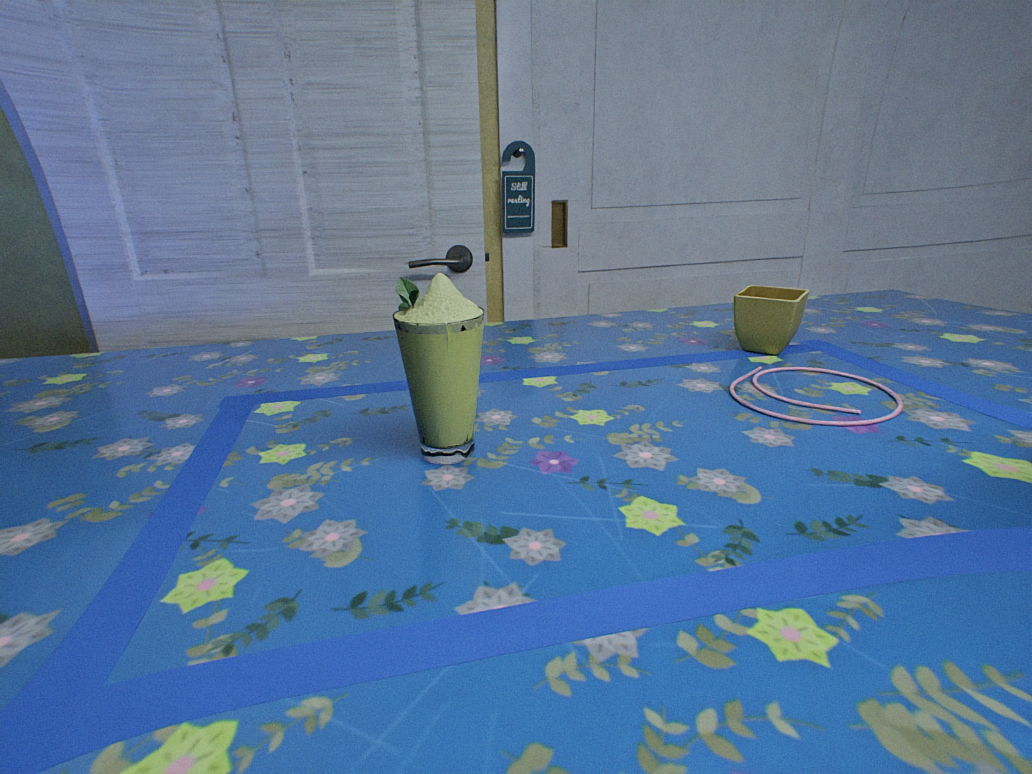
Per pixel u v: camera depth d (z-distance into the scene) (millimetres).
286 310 1369
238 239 1315
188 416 715
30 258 3082
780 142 1623
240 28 1183
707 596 394
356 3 1185
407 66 1229
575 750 293
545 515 488
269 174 1273
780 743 296
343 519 492
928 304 1152
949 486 520
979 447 588
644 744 295
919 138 1751
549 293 1619
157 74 1204
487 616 381
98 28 1178
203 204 1287
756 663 341
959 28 1673
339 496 528
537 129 1468
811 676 332
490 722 309
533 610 385
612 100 1496
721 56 1518
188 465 593
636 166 1562
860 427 635
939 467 551
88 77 1207
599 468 562
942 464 556
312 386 804
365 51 1213
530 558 436
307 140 1262
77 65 1198
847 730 304
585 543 451
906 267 1884
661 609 383
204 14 1179
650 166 1569
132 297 1337
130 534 482
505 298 1569
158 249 1311
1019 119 1795
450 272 1365
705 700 318
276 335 1387
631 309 1689
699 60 1510
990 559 429
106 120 1230
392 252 1346
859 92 1622
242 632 375
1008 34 1707
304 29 1193
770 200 1675
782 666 339
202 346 1010
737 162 1616
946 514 480
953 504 493
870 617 374
